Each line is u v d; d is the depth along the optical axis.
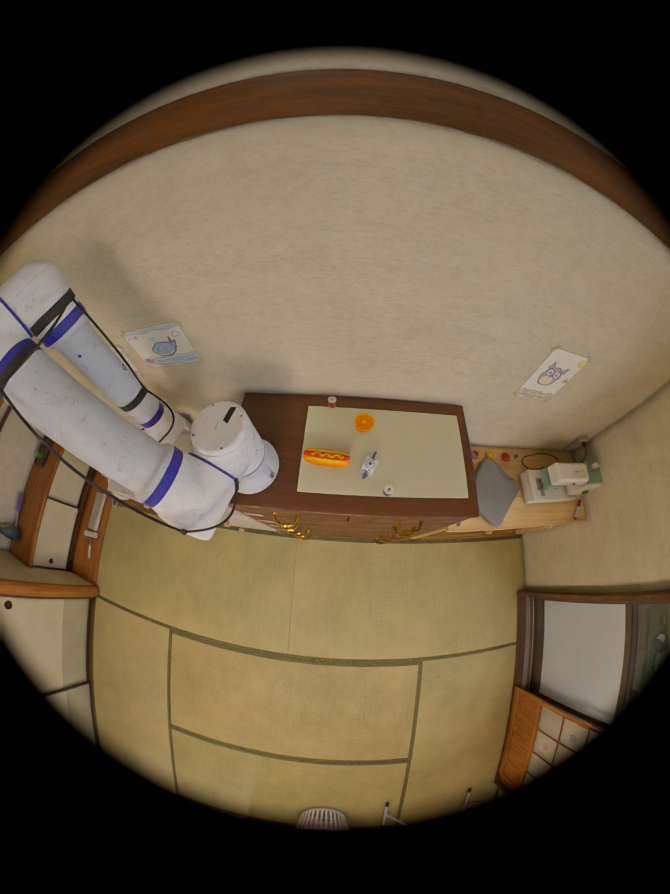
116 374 0.481
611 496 0.908
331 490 0.792
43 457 1.376
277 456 0.827
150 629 1.296
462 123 0.188
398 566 1.612
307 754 0.930
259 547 1.657
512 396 0.869
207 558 1.598
